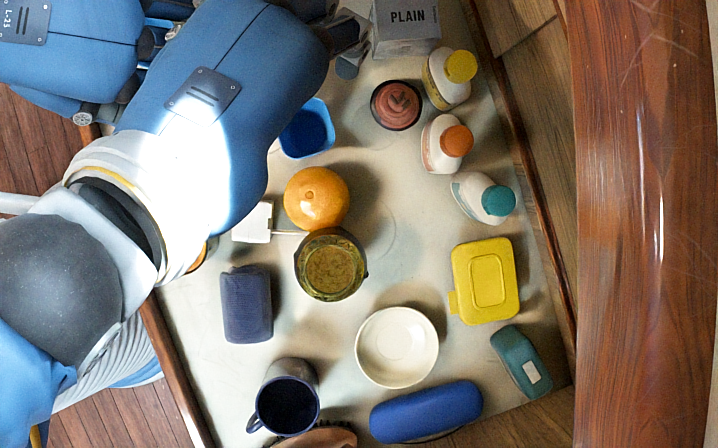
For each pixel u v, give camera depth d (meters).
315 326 0.781
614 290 0.159
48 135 1.577
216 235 0.341
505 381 0.799
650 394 0.140
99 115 0.472
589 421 0.176
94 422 1.652
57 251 0.240
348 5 0.749
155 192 0.286
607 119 0.157
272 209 0.748
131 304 0.283
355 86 0.758
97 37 0.407
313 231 0.702
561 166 0.646
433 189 0.773
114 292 0.261
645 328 0.142
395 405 0.764
